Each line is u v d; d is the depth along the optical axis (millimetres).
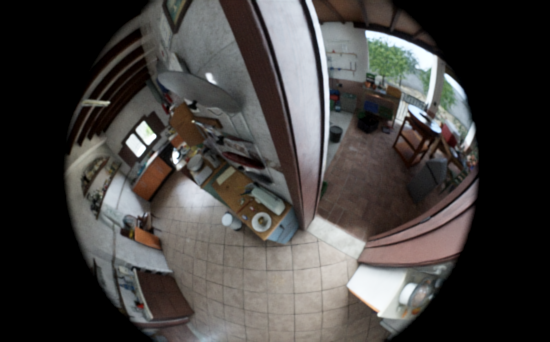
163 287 697
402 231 466
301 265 1101
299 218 897
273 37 114
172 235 1740
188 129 810
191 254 1436
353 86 2300
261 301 870
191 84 171
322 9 636
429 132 605
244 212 829
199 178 1168
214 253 1411
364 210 1250
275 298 878
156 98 2057
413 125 913
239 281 1095
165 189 2793
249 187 908
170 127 2913
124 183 1760
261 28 97
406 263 216
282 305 794
